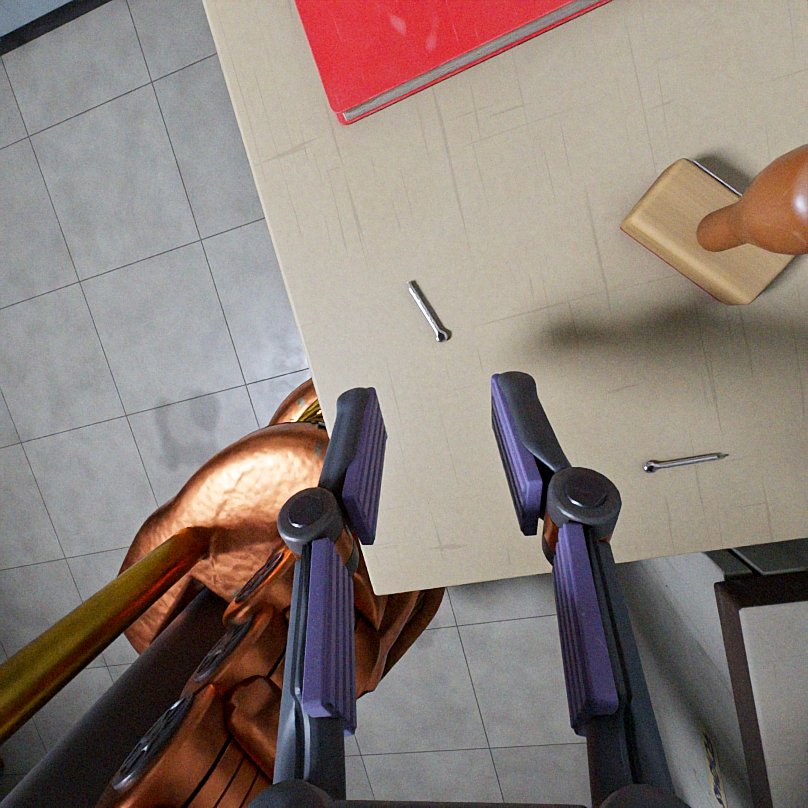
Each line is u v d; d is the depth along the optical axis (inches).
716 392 6.75
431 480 7.78
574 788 41.61
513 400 4.30
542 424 3.99
